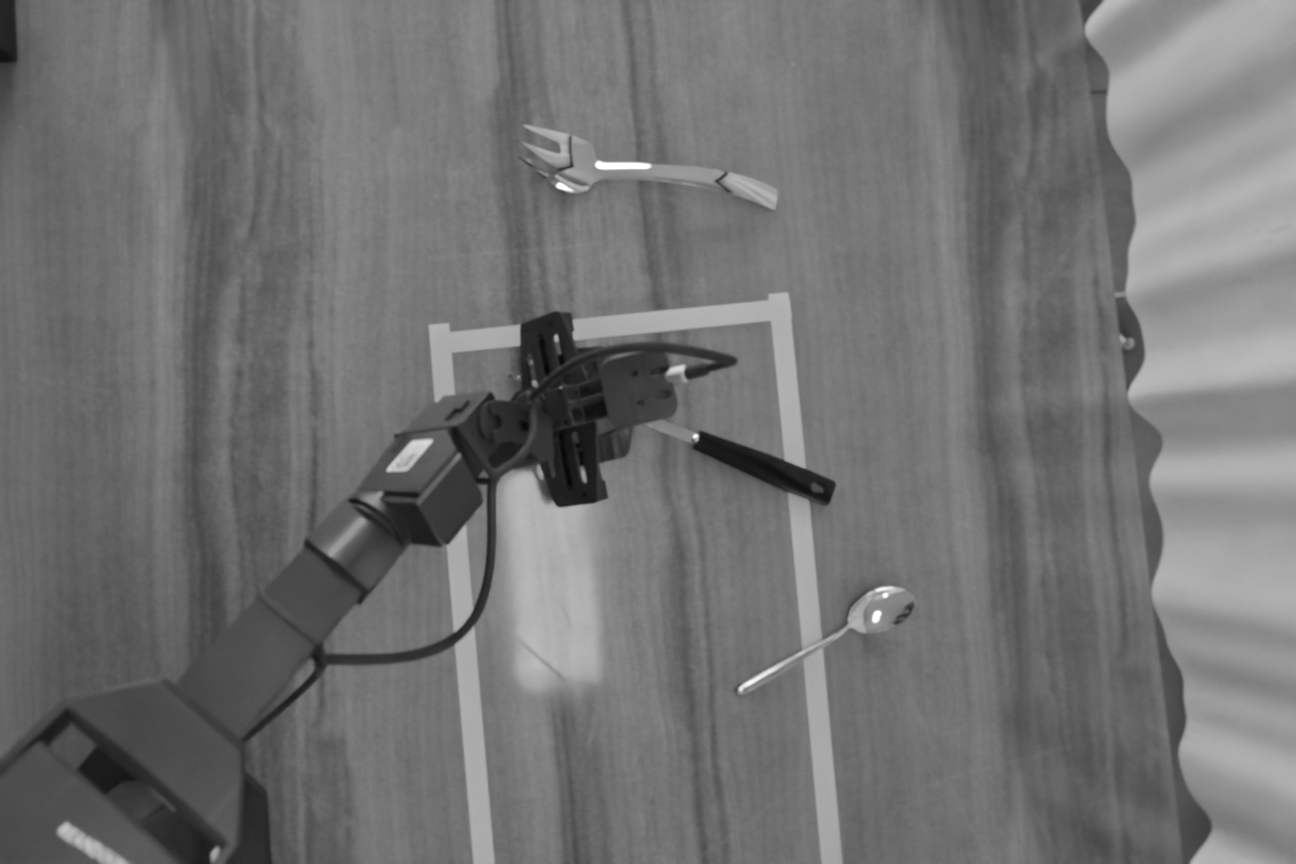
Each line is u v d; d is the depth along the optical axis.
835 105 0.659
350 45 0.662
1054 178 0.655
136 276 0.652
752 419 0.645
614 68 0.661
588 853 0.627
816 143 0.657
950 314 0.649
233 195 0.656
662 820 0.629
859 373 0.647
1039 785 0.629
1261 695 0.566
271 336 0.649
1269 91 0.528
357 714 0.633
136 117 0.659
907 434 0.644
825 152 0.657
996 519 0.640
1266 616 0.542
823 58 0.661
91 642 0.637
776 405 0.646
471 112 0.659
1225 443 0.587
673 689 0.634
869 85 0.659
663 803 0.629
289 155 0.657
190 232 0.654
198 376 0.648
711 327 0.649
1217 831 0.622
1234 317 0.567
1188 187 0.602
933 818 0.628
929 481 0.642
